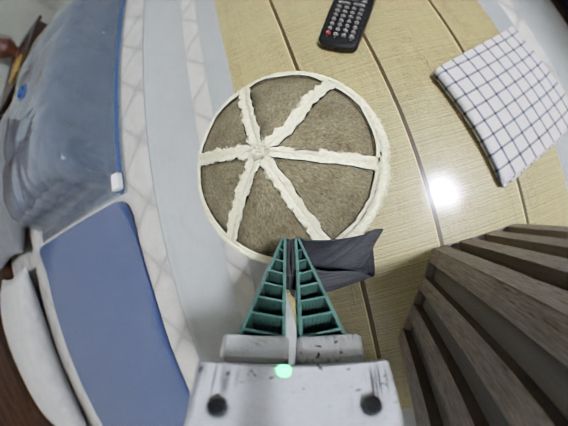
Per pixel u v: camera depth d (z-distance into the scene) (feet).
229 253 1.258
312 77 0.786
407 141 1.015
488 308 0.471
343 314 1.085
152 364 1.416
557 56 0.736
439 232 0.974
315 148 0.683
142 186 1.441
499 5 0.830
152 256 1.411
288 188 0.682
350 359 0.274
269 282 0.436
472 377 0.411
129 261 1.457
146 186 1.430
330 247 0.731
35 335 1.663
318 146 0.684
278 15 1.191
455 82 0.886
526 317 0.288
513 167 0.824
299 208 0.709
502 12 0.830
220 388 0.211
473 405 0.336
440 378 0.494
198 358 1.320
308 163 0.681
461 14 0.904
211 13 1.337
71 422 1.558
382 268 1.042
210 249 1.290
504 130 0.835
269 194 0.706
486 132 0.854
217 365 0.233
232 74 1.260
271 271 0.426
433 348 0.617
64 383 1.738
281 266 0.455
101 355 1.605
